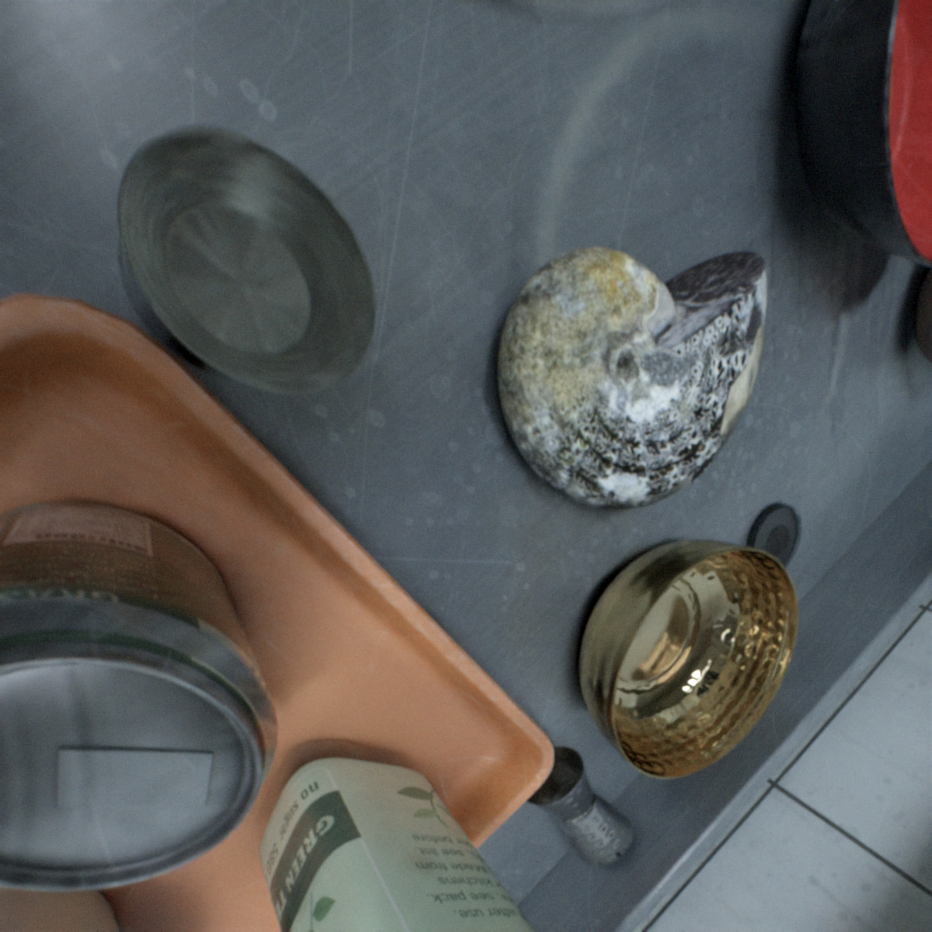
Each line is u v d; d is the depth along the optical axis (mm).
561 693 330
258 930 268
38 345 124
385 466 209
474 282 196
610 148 201
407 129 163
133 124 129
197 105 134
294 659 219
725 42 207
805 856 374
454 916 177
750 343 228
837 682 400
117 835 107
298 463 190
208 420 148
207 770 112
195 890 237
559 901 394
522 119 180
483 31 162
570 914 385
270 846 216
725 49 208
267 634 208
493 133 177
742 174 240
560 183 197
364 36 146
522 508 255
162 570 126
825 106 210
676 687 392
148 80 126
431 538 235
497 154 181
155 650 99
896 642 433
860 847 363
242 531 186
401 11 148
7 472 143
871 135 200
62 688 90
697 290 226
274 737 129
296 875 196
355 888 174
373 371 190
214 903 246
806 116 223
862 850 362
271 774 235
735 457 327
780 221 265
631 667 357
